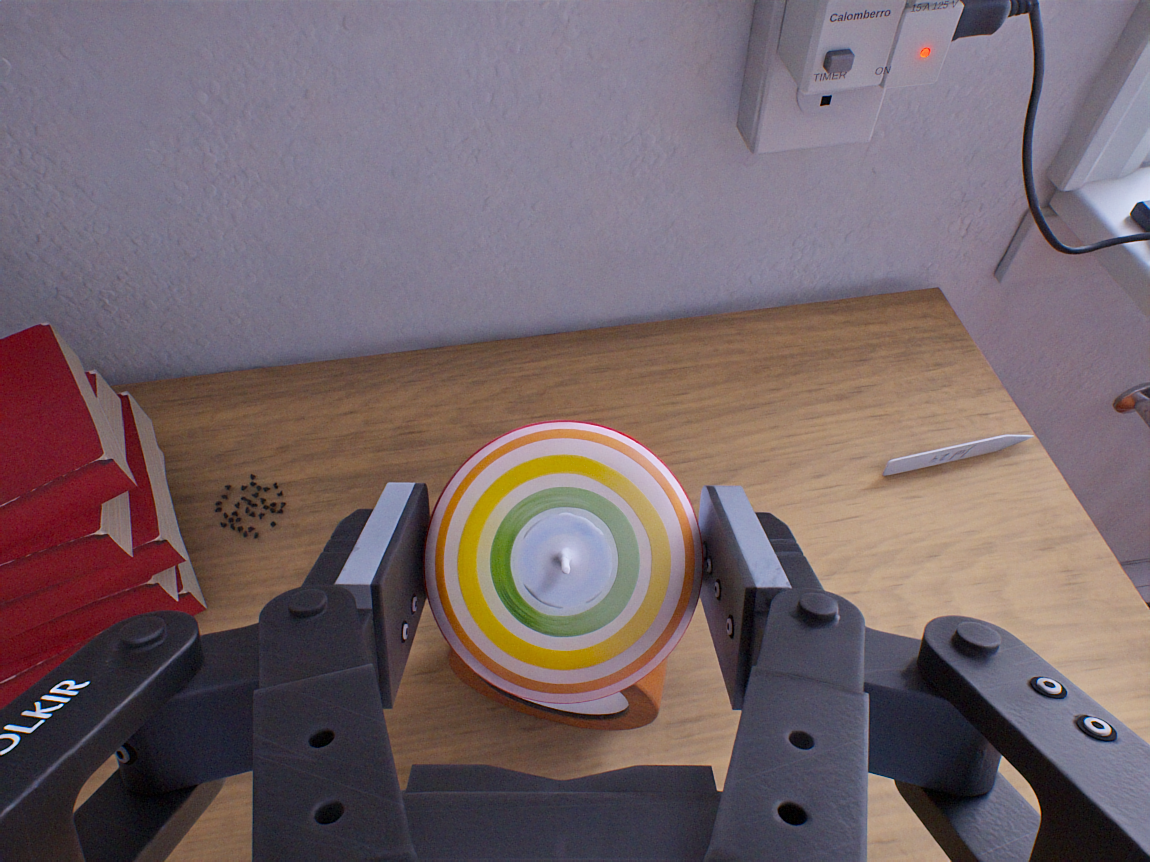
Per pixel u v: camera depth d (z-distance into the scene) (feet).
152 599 1.292
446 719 1.276
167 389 1.749
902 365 1.732
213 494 1.568
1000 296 2.020
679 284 1.824
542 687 0.425
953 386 1.689
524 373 1.749
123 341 1.727
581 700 0.434
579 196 1.590
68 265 1.553
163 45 1.253
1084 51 1.495
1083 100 1.582
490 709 1.284
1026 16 1.421
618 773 0.255
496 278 1.731
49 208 1.450
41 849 0.245
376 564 0.369
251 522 1.524
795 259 1.814
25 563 1.110
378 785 0.220
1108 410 2.539
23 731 0.260
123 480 1.146
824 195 1.677
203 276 1.618
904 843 1.147
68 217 1.470
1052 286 2.017
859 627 0.322
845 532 1.472
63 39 1.227
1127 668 1.299
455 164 1.492
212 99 1.331
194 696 0.304
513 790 0.248
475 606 0.425
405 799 0.241
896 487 1.532
